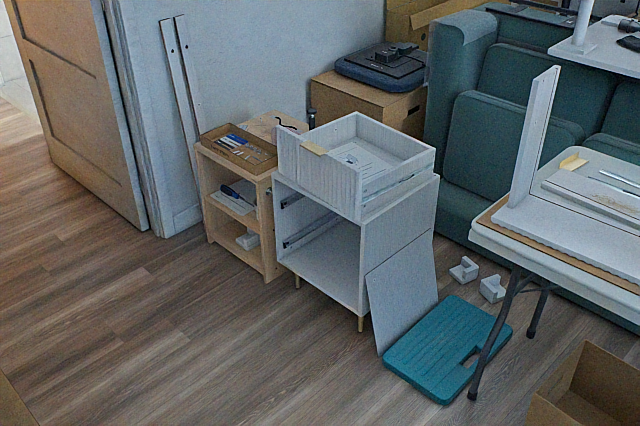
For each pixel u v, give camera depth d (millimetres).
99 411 2004
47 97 2984
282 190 2206
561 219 1545
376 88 2850
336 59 3099
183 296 2444
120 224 2851
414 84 2792
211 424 1956
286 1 2705
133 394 2057
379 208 1959
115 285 2505
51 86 2879
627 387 1848
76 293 2470
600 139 2197
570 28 2386
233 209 2484
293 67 2903
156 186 2590
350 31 3088
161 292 2466
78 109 2754
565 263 1441
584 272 1414
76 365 2164
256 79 2766
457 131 2592
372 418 1963
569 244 1463
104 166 2821
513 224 1531
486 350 1874
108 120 2523
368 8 3115
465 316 2281
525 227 1520
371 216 1924
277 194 2196
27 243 2745
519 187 1562
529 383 2065
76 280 2535
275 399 2030
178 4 2327
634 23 2262
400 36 3191
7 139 3555
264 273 2471
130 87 2348
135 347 2228
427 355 2132
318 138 2181
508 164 2461
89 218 2895
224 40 2550
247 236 2566
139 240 2749
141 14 2234
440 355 2129
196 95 2493
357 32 3129
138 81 2323
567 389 2017
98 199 3025
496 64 2562
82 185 3134
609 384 1894
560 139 2281
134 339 2260
